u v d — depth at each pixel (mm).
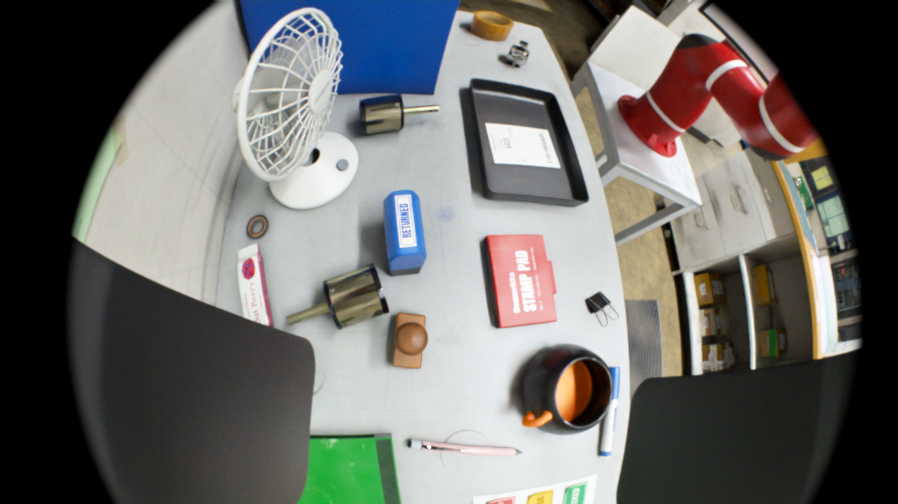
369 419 328
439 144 394
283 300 322
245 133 153
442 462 339
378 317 346
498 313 362
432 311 361
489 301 379
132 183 111
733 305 1399
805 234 583
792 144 159
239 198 320
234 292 307
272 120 228
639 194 1487
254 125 335
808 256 552
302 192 323
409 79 363
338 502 286
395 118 342
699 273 1394
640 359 1318
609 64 1283
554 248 411
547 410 317
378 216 362
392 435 326
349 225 352
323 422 315
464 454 347
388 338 346
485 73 439
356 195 358
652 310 1376
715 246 1106
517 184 409
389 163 374
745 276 959
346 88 360
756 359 920
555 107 435
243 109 136
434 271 368
